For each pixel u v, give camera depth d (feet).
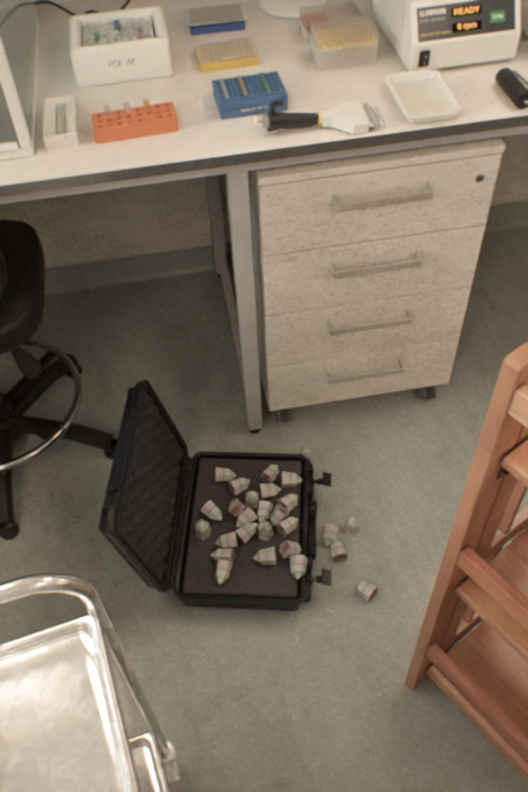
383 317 6.061
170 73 5.242
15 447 6.995
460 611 4.769
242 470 6.404
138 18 5.400
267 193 4.998
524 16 5.288
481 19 4.937
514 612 3.704
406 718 5.311
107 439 6.712
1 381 7.526
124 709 5.446
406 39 5.013
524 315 7.745
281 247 5.359
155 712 5.422
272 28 5.645
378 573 6.018
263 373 6.697
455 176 5.132
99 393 7.362
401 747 5.193
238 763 5.179
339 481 6.584
